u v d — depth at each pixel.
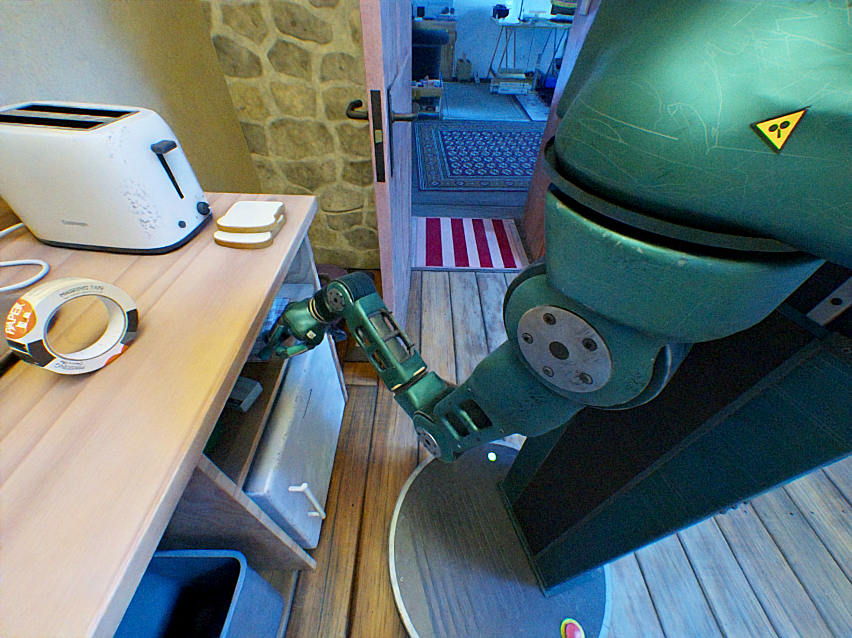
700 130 0.114
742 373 0.292
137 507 0.319
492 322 1.705
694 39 0.119
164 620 0.827
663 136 0.120
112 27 0.857
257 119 1.438
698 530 1.079
